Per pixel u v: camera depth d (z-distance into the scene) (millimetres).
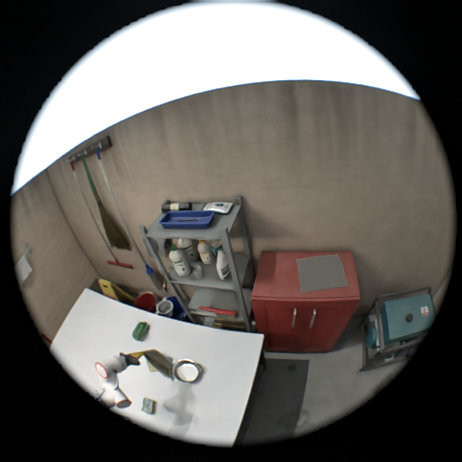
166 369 848
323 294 966
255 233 1291
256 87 798
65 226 1868
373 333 1131
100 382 486
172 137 1046
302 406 995
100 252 2010
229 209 1127
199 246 1296
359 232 1091
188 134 1018
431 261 1011
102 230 1738
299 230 1198
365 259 1189
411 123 622
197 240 1452
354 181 933
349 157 871
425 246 971
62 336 1005
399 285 1238
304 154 936
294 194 1076
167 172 1187
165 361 908
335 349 1373
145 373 854
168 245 1493
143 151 1136
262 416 991
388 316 1022
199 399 721
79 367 796
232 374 843
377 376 959
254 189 1120
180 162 1128
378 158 816
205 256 1311
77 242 2058
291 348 1374
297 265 1178
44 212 1534
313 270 1118
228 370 866
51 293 1525
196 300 1569
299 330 1156
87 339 1029
